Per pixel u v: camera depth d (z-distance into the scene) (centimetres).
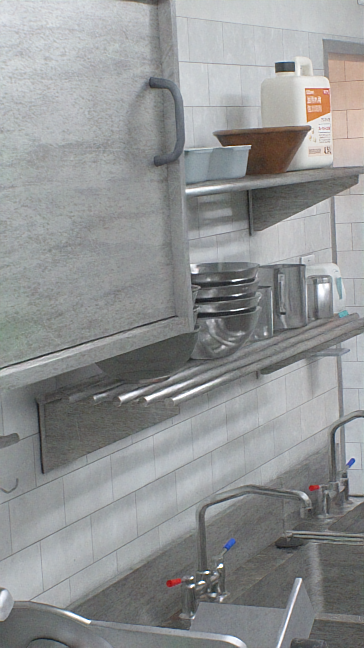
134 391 276.2
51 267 221.5
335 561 382.5
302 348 324.5
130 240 244.6
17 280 212.8
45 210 219.9
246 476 375.5
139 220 247.6
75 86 228.0
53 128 222.0
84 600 295.6
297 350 321.8
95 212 233.8
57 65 223.1
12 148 211.6
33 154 216.8
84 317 230.6
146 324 252.6
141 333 243.0
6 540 273.1
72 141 227.2
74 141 227.8
